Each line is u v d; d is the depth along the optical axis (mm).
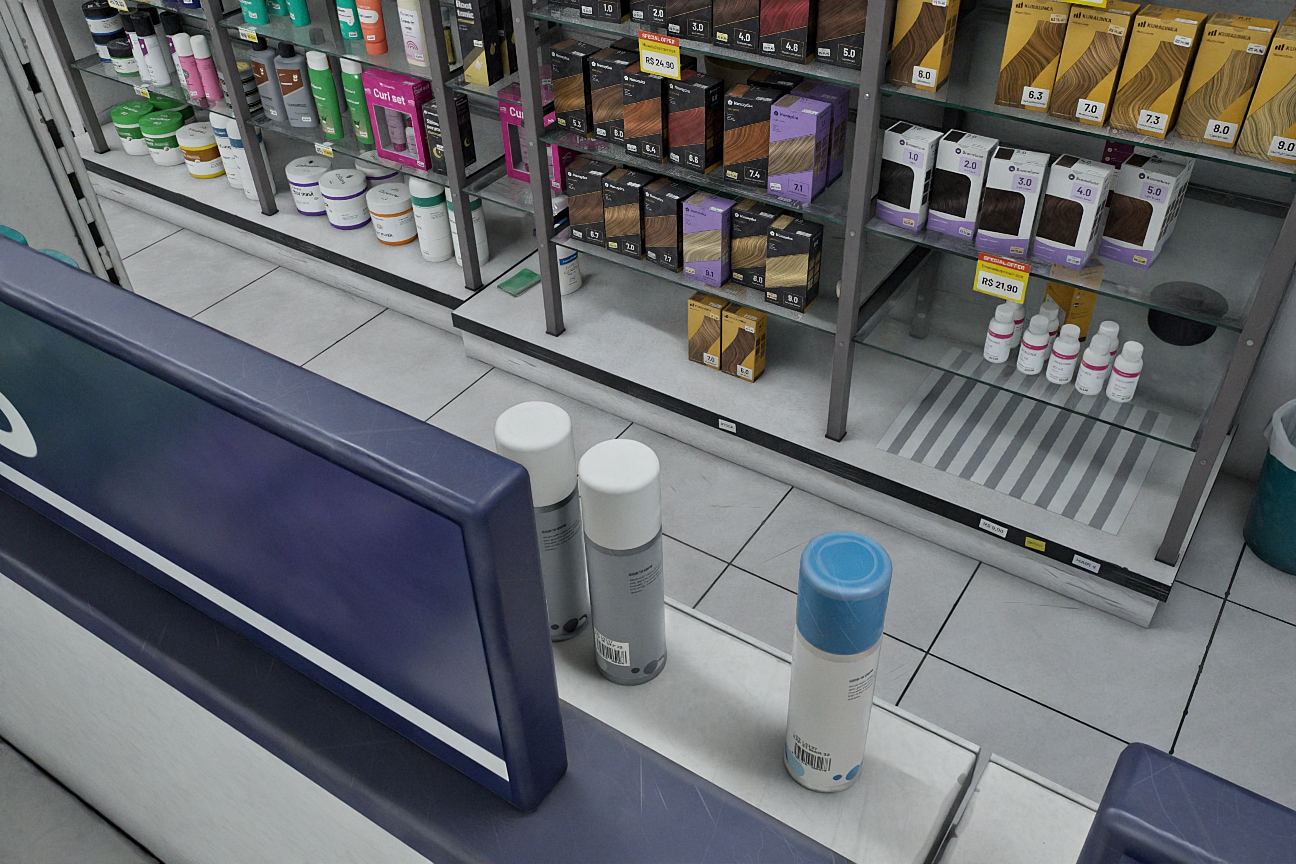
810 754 591
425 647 263
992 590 2078
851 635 525
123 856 593
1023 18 1604
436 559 236
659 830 284
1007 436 2217
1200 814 164
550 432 604
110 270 1081
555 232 2418
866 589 509
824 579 514
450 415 2533
